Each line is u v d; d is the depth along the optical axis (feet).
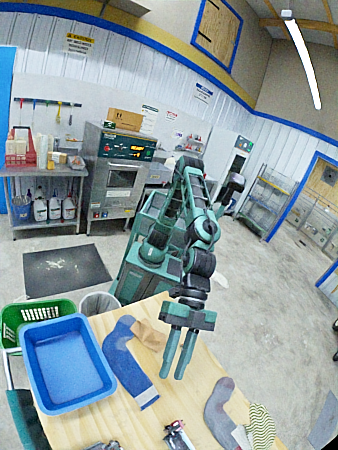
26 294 4.336
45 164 5.218
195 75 7.377
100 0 3.679
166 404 1.112
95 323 1.838
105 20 4.347
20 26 3.372
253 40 6.947
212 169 10.245
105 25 4.483
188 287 1.140
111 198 6.489
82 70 5.343
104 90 6.156
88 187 6.297
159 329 1.932
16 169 4.742
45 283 4.867
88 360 1.424
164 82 7.031
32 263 5.342
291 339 4.127
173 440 0.681
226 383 1.284
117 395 1.156
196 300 1.074
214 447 0.595
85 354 1.475
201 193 1.737
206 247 1.301
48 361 1.291
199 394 1.210
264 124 10.253
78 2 3.545
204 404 1.096
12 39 3.551
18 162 4.861
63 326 1.527
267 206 9.991
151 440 0.746
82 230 7.570
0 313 2.929
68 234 7.112
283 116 8.765
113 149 5.404
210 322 1.042
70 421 0.819
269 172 10.513
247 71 8.349
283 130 9.047
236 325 4.805
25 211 5.893
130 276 3.498
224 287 6.379
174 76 7.006
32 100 5.148
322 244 12.426
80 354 1.460
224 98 9.015
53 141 6.030
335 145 5.909
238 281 6.816
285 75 7.659
